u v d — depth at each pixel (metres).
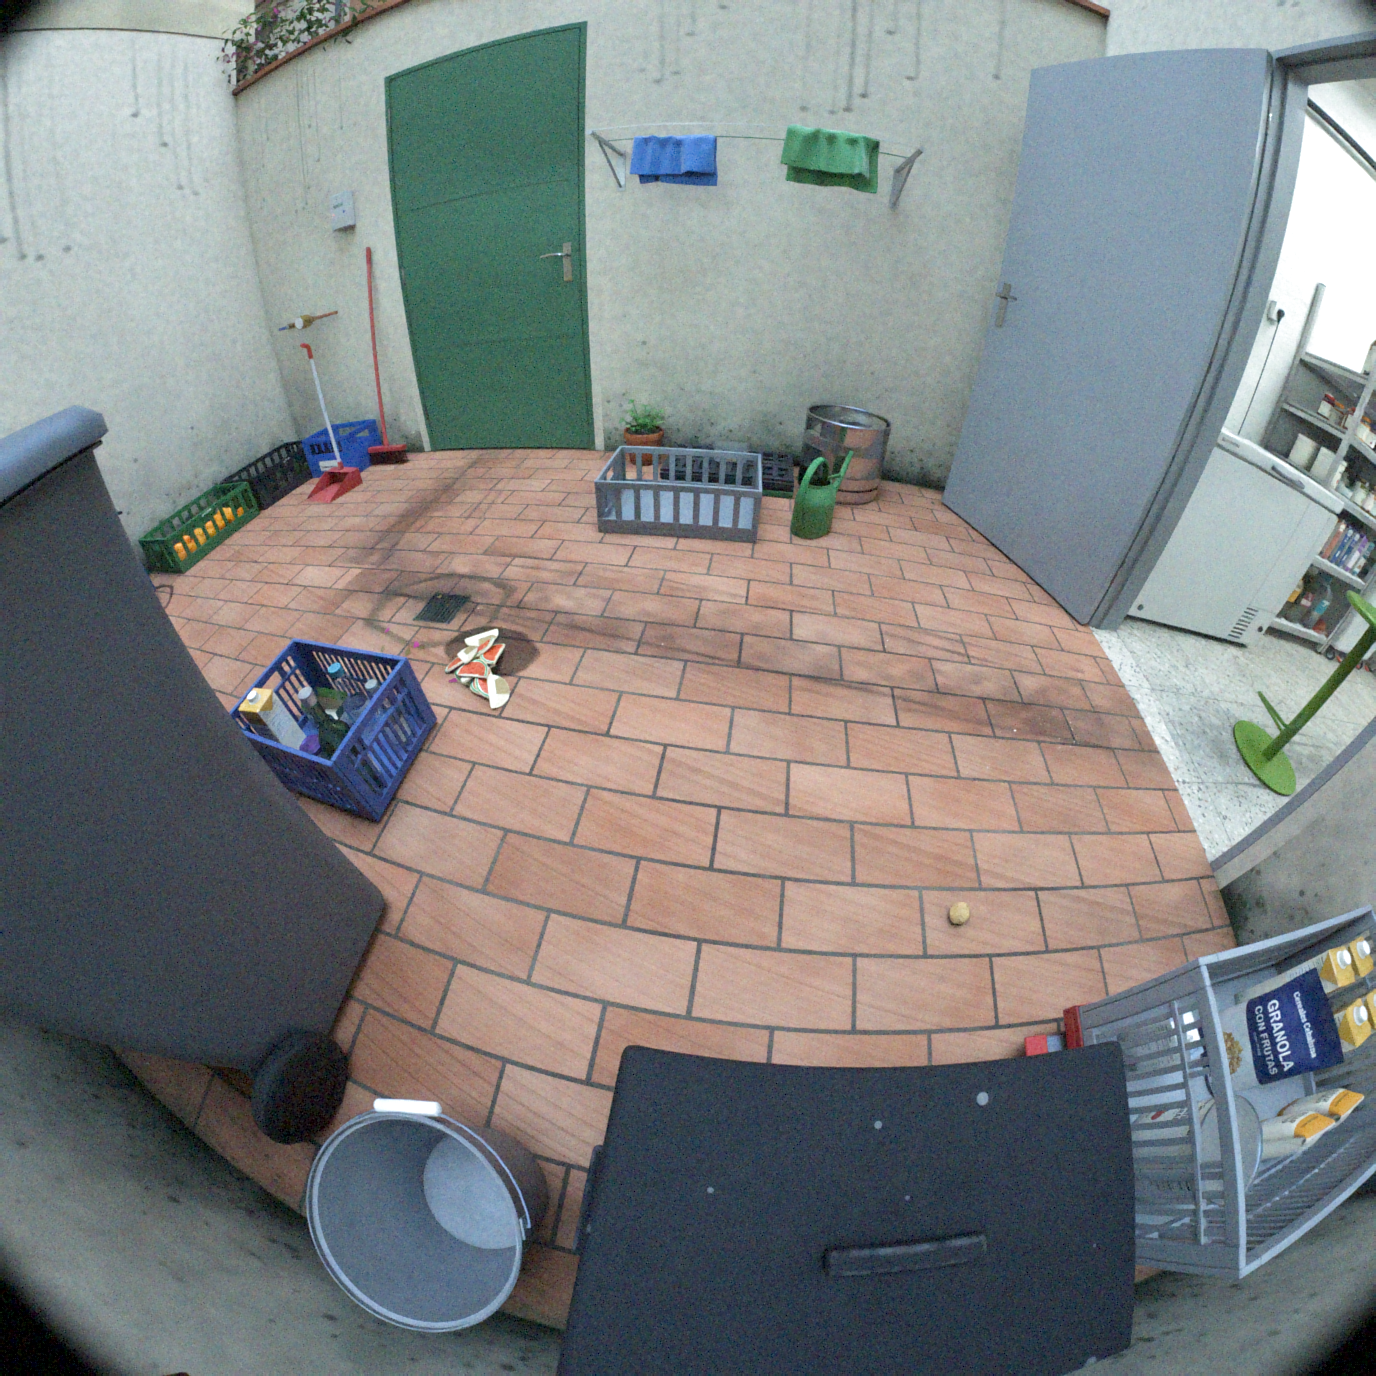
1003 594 1.627
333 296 1.879
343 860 0.624
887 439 1.931
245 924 0.408
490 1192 0.425
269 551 1.715
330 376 2.225
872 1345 0.157
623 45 1.068
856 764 1.065
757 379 2.118
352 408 2.375
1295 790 0.925
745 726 1.137
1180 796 0.963
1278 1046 0.269
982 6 0.704
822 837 0.931
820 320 1.879
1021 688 1.263
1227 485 1.099
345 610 1.404
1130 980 0.646
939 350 1.862
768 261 1.729
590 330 2.033
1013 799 0.991
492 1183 0.437
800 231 1.615
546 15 0.939
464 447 2.528
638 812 0.960
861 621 1.453
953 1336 0.148
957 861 0.883
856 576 1.639
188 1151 0.273
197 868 0.346
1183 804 0.943
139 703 0.281
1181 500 1.121
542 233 1.707
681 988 0.709
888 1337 0.161
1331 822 0.476
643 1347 0.165
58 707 0.193
